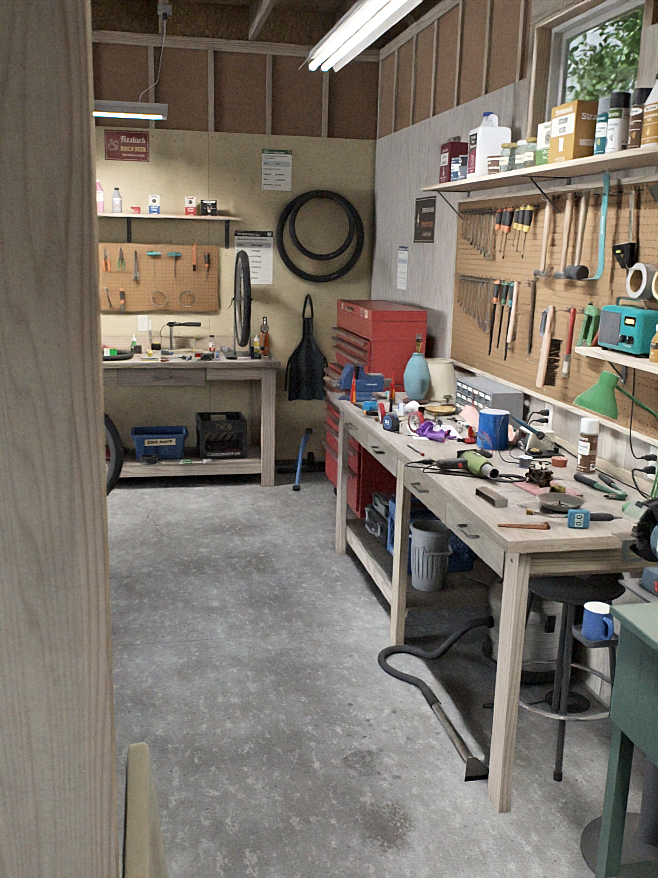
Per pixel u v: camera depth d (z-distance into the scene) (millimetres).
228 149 6059
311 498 5827
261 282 6311
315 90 6105
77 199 1115
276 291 6351
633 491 2923
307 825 2563
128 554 4714
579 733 3085
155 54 5843
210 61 5906
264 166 6132
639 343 2767
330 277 6335
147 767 1827
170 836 2501
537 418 3771
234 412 6353
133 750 1876
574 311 3291
